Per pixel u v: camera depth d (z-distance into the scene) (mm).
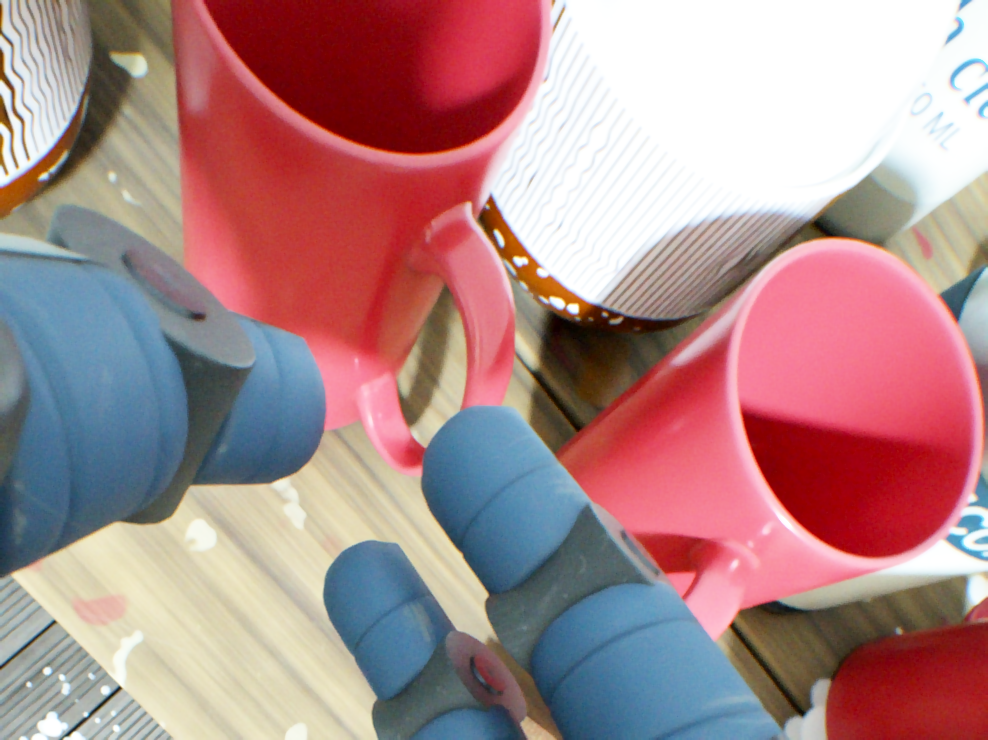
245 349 53
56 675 929
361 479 212
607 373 236
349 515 210
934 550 183
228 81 109
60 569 188
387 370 187
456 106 154
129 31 198
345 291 144
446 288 221
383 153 112
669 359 155
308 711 205
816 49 134
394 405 195
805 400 179
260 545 203
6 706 912
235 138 118
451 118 157
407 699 79
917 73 146
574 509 64
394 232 129
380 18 150
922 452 157
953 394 150
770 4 130
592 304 195
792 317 160
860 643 262
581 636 59
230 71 108
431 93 158
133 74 198
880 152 163
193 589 198
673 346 244
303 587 206
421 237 132
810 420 181
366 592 81
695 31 134
